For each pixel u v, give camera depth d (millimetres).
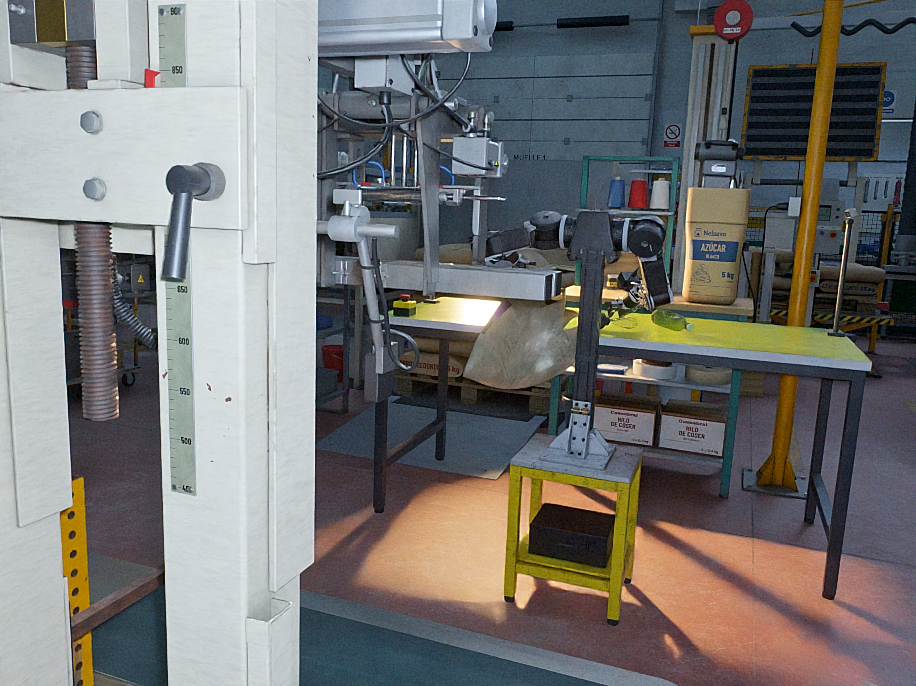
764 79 7267
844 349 2532
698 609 2376
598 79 9510
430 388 4833
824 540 2935
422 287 1204
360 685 1411
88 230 767
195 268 683
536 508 2594
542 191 5639
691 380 3391
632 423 3510
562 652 2112
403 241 5448
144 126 663
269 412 723
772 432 4417
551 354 2616
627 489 2181
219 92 630
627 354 2579
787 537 2949
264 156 654
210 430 704
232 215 643
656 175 9474
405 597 2375
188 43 650
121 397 4590
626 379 3417
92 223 769
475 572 2558
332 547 2700
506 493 3287
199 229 675
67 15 705
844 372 2355
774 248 6402
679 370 3617
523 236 2277
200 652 750
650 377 3413
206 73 648
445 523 2947
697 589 2504
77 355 4417
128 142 671
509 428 4068
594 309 2290
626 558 2410
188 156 650
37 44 732
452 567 2587
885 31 6542
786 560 2747
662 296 2309
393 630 1599
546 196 5634
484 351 2557
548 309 2593
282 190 696
